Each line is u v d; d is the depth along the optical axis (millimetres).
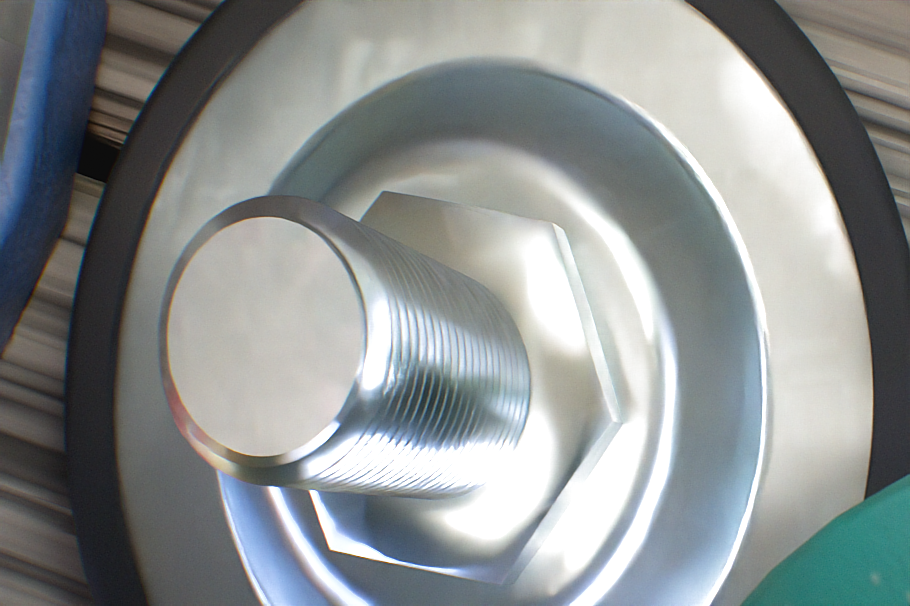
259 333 98
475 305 118
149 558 142
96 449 142
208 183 143
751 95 139
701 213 138
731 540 137
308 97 142
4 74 138
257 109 142
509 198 133
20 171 140
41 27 140
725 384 135
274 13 142
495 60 141
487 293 125
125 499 142
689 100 140
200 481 142
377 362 98
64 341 147
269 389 98
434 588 133
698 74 140
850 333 138
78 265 147
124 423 142
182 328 99
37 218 143
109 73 147
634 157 137
